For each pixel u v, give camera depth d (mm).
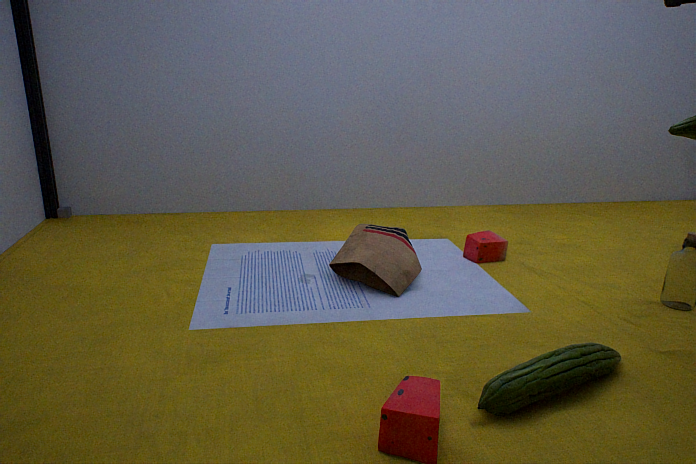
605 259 834
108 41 895
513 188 1170
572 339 570
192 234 883
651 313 643
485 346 547
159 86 935
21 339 529
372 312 615
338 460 378
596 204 1211
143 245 820
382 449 386
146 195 988
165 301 626
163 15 902
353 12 973
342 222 988
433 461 374
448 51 1038
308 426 413
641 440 413
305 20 957
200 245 829
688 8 1132
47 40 874
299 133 1019
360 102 1028
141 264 740
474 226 994
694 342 575
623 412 447
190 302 625
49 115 909
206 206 1021
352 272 719
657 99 1185
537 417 435
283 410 432
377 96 1032
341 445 394
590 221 1060
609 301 673
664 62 1159
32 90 878
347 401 446
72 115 917
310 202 1068
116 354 507
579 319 619
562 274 761
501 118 1110
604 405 456
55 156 931
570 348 478
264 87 977
